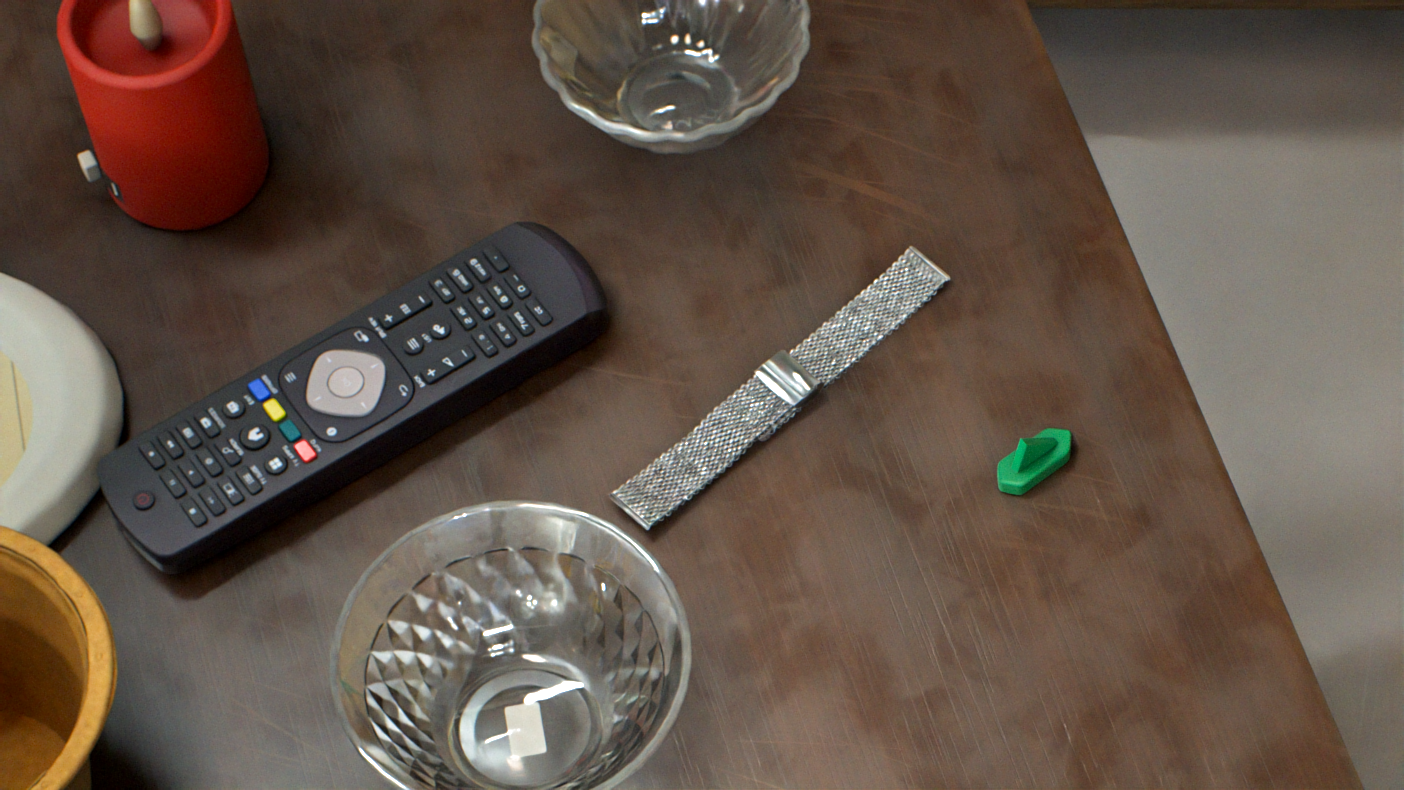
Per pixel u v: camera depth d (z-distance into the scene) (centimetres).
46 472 123.9
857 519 126.1
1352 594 212.1
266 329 129.3
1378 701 208.7
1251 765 121.8
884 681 123.0
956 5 137.1
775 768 121.3
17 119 133.5
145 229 131.3
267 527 125.3
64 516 124.1
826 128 134.1
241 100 127.5
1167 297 221.9
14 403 126.4
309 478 123.9
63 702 118.8
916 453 127.4
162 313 129.5
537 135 133.7
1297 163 227.0
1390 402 218.6
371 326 126.8
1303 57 231.1
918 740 121.9
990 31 136.5
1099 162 226.7
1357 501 215.2
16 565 114.5
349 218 131.7
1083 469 127.3
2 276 127.9
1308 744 122.2
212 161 128.1
